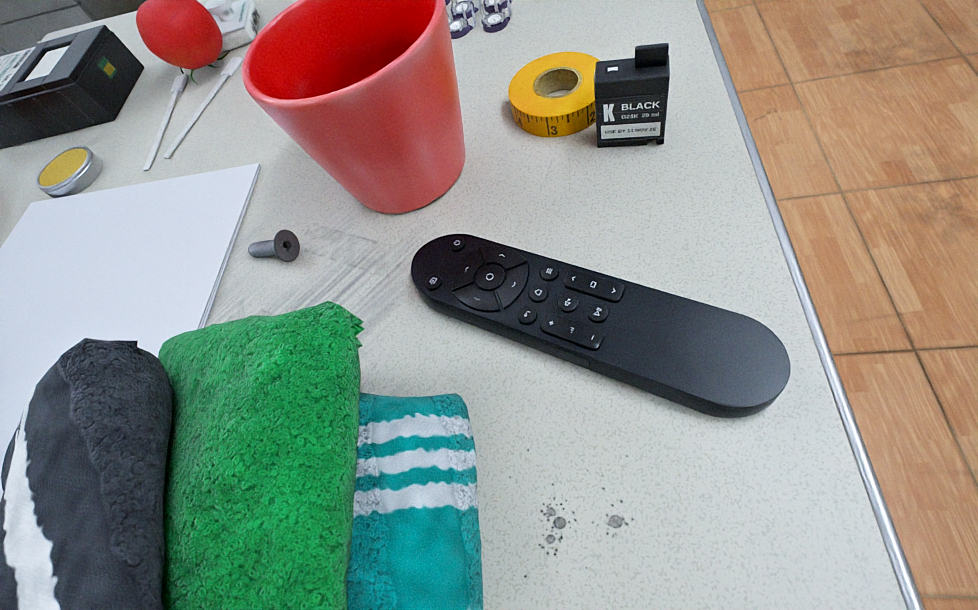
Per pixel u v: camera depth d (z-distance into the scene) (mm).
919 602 159
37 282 343
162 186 370
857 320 987
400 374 245
